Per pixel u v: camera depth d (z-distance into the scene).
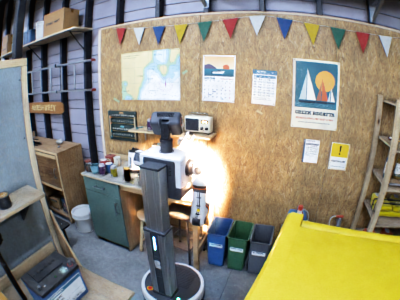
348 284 0.556
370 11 1.519
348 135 1.903
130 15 2.391
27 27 2.915
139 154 1.620
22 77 0.940
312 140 2.032
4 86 0.844
